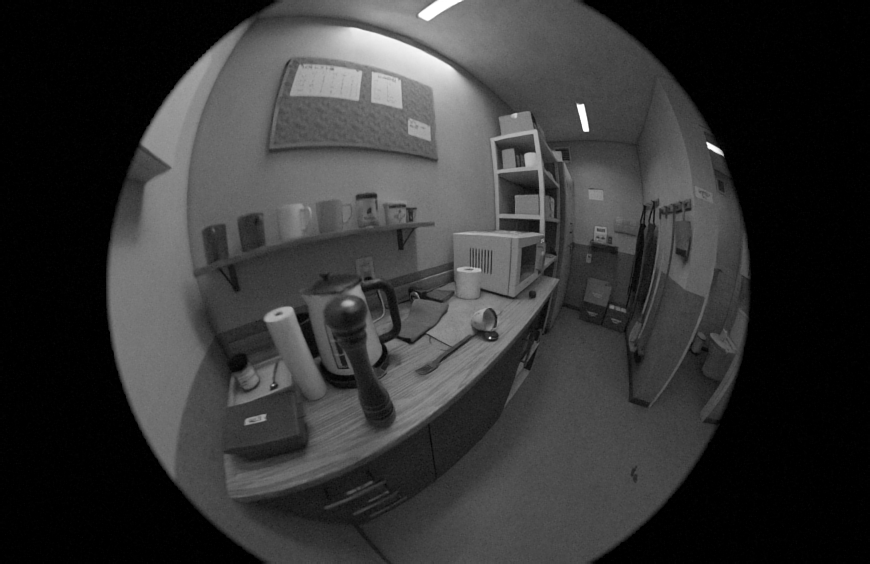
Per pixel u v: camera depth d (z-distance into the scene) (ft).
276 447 0.480
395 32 1.007
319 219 1.447
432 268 2.942
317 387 0.971
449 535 0.887
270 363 1.196
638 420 1.461
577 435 2.084
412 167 2.256
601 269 5.587
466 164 2.943
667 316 1.608
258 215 1.025
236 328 1.204
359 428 0.813
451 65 1.993
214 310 0.998
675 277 1.432
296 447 0.562
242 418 0.494
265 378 1.027
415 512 1.343
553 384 3.609
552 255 4.559
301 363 0.879
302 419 0.750
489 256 2.452
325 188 1.617
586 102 2.033
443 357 1.387
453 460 1.911
